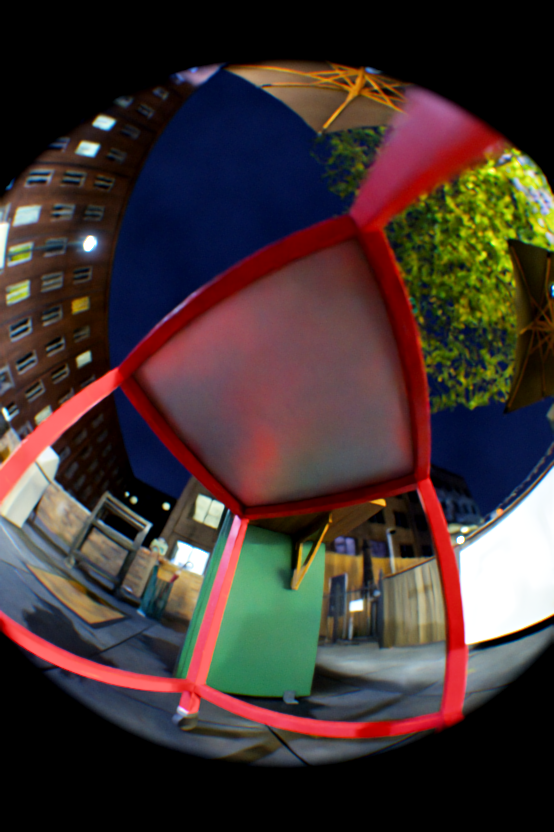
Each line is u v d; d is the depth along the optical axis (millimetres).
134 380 396
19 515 516
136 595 1748
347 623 2429
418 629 890
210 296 259
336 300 268
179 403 420
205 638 266
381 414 364
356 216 157
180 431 470
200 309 271
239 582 703
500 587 371
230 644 448
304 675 366
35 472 762
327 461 452
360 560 3704
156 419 431
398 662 520
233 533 547
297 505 543
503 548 534
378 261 201
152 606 1139
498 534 640
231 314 302
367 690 249
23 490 605
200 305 268
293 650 479
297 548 914
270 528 961
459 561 1042
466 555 836
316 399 368
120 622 545
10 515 404
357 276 242
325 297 269
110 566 1935
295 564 839
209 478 531
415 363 269
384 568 3625
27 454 140
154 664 277
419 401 302
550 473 388
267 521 915
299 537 959
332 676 497
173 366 370
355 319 280
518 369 1245
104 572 1200
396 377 319
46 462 904
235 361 348
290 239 203
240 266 231
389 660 614
